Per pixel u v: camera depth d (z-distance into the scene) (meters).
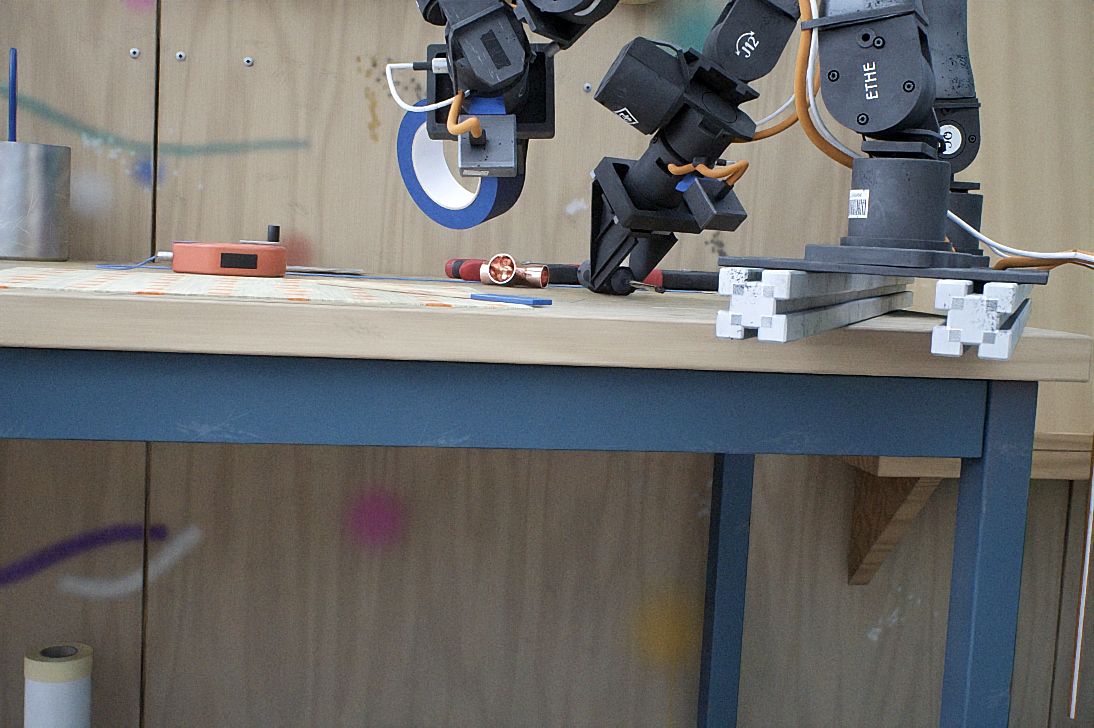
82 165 1.499
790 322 0.742
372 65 1.551
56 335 0.856
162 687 1.578
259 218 1.544
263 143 1.536
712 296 1.395
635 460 1.666
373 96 1.555
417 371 0.930
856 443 1.003
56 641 1.548
